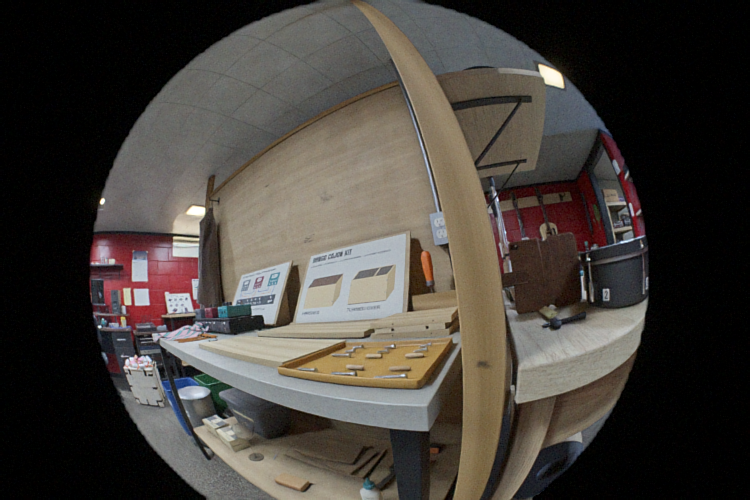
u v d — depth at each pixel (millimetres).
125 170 807
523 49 425
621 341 99
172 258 2664
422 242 852
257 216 1293
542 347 183
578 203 2354
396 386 222
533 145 487
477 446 169
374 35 658
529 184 2754
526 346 203
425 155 813
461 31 523
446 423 788
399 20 516
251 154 1599
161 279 2452
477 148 546
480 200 177
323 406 227
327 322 805
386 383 227
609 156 899
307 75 926
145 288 2163
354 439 887
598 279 217
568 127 1170
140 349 1525
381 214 926
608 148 823
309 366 332
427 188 839
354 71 957
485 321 176
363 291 811
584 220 2320
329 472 634
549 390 142
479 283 179
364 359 345
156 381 1313
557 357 146
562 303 331
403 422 186
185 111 784
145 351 1588
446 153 189
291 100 1119
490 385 171
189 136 1057
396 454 219
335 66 893
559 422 169
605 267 196
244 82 816
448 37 618
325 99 1181
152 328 1779
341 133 1022
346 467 644
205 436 741
